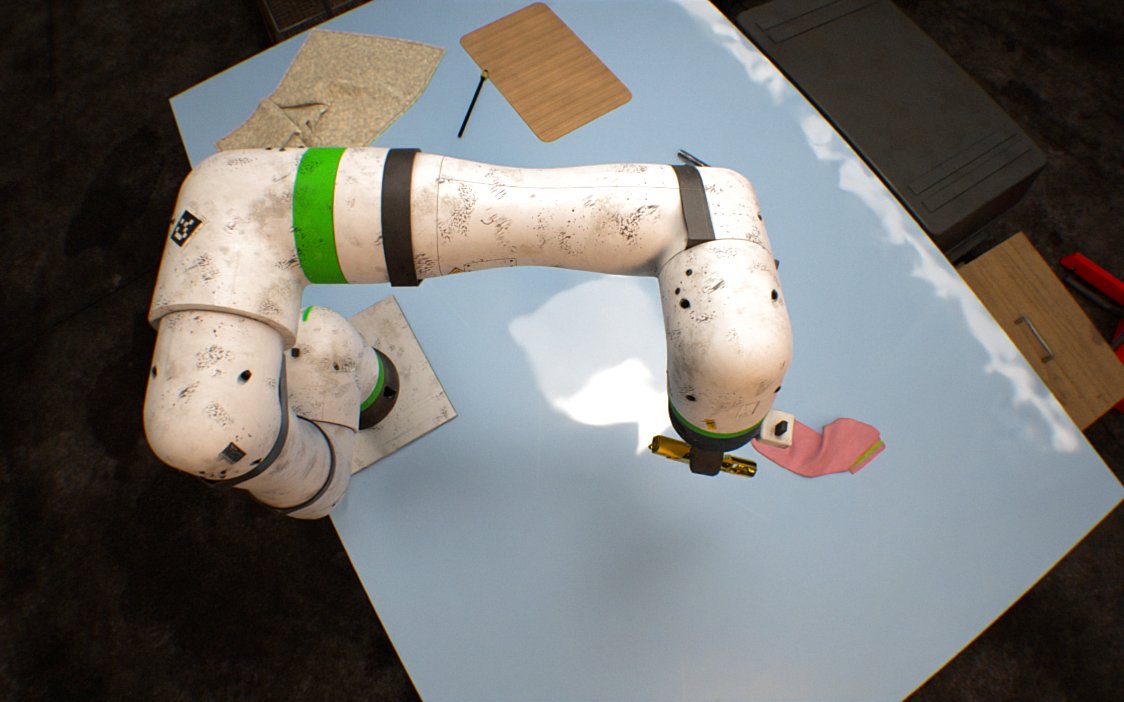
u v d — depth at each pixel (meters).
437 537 0.998
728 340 0.447
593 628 0.947
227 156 0.486
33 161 2.252
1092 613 1.632
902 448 1.045
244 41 2.456
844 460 1.030
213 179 0.470
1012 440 1.046
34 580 1.673
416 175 0.491
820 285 1.158
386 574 0.975
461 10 1.423
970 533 0.988
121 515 1.752
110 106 2.347
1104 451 1.810
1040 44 2.469
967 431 1.053
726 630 0.943
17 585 1.667
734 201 0.513
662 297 0.522
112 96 2.367
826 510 1.009
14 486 1.777
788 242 1.191
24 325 1.985
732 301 0.462
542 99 1.314
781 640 0.935
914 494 1.015
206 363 0.428
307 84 1.340
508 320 1.134
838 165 1.258
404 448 1.051
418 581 0.972
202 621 1.646
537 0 1.433
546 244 0.519
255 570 1.703
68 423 1.856
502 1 1.433
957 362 1.101
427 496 1.022
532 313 1.139
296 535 1.742
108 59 2.449
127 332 1.974
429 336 1.123
